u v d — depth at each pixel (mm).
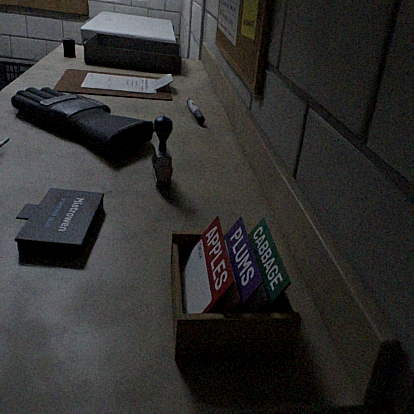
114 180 596
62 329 346
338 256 387
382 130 338
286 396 320
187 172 656
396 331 312
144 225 504
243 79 808
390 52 330
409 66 304
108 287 399
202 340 329
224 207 573
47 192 505
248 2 777
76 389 300
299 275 460
